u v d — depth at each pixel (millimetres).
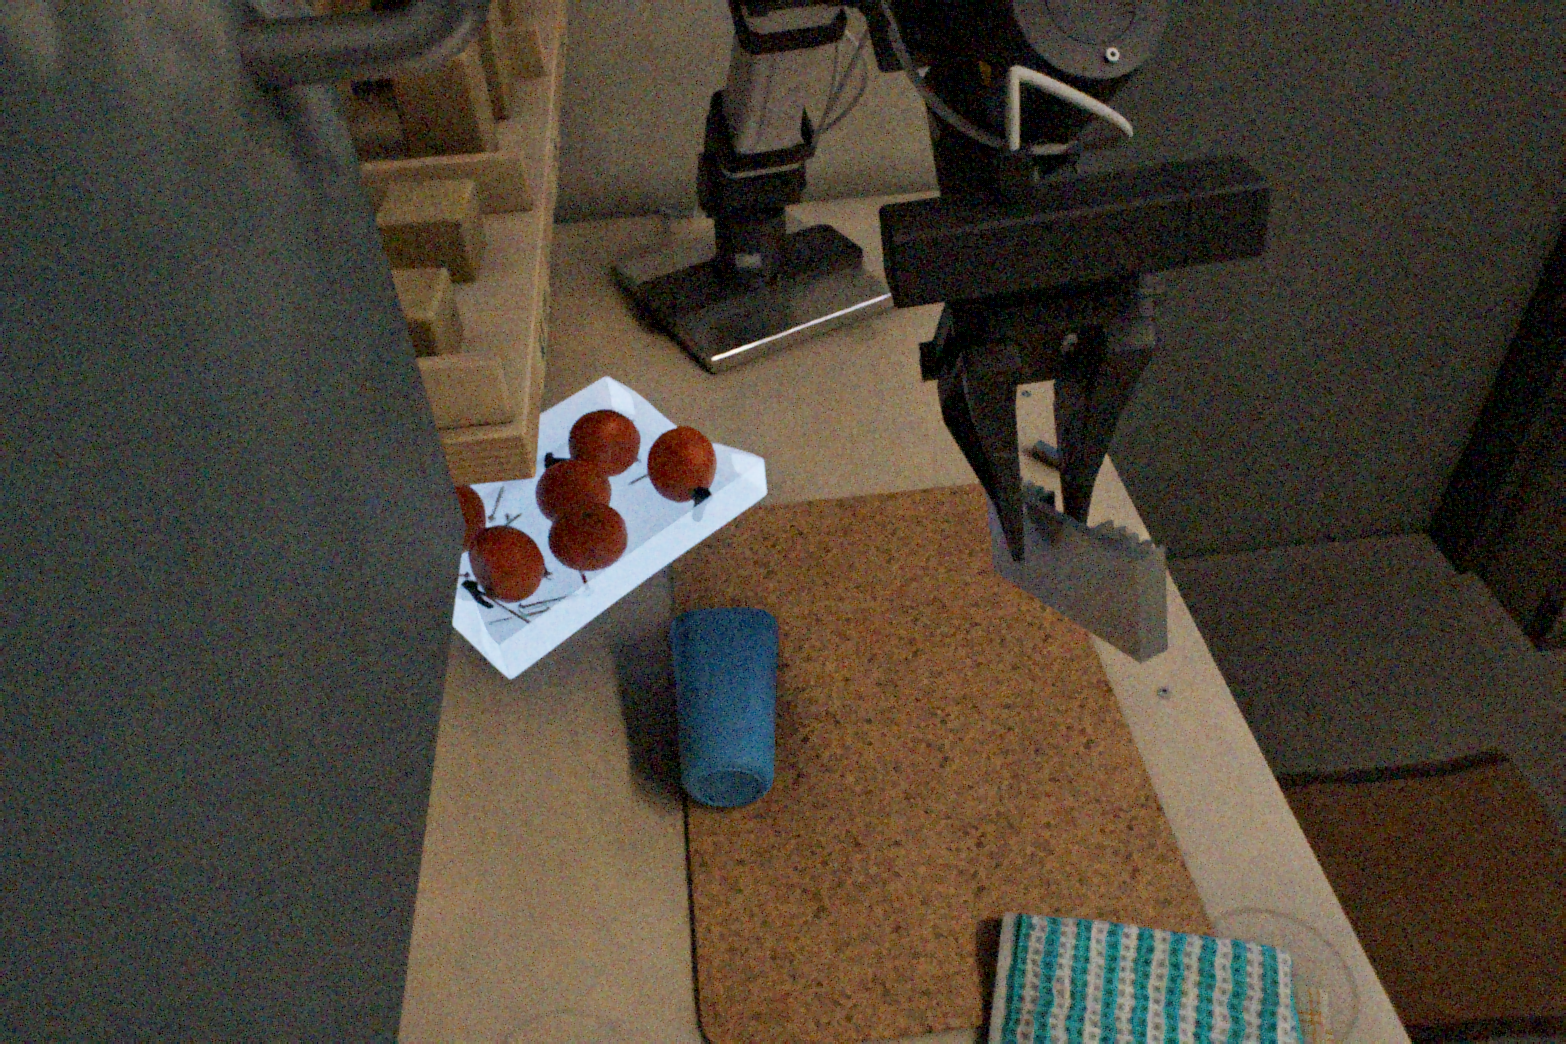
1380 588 1998
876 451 885
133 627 126
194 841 135
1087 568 492
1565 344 1712
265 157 181
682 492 819
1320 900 600
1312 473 1960
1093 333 444
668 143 1155
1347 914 1550
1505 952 1503
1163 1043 532
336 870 180
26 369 111
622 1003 572
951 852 623
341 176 221
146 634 128
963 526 814
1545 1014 1443
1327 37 1460
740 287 1018
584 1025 564
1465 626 1928
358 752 196
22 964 101
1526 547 1886
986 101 434
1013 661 721
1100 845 624
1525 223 1678
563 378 971
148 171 141
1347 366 1815
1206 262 388
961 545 800
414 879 221
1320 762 1739
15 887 101
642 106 1127
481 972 586
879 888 609
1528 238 1696
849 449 888
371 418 225
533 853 636
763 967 579
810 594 770
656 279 1034
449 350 358
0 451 105
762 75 797
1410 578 2014
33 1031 101
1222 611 1971
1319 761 1740
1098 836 628
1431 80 1515
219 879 140
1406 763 1732
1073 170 480
